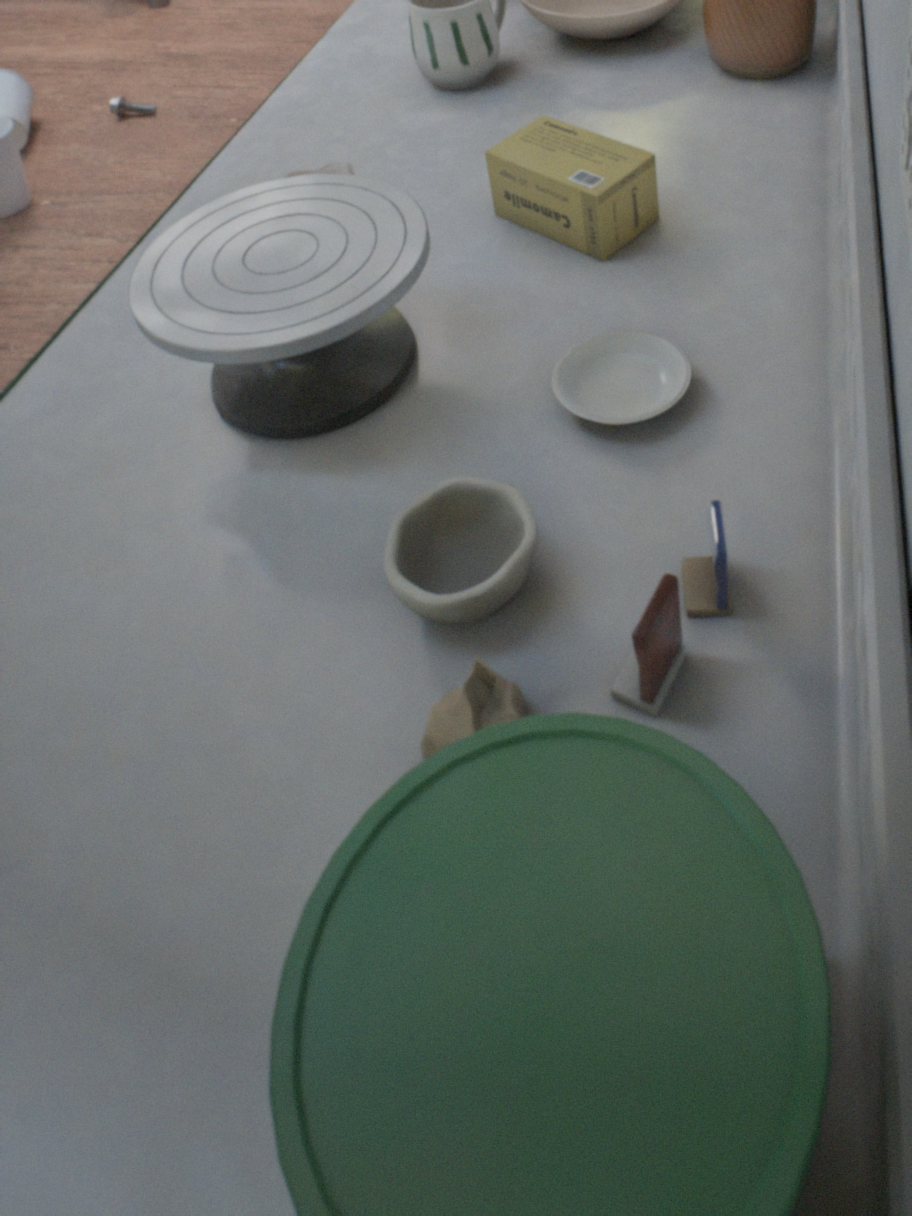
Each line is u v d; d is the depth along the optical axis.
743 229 0.887
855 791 0.496
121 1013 0.451
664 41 1.202
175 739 0.552
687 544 0.628
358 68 1.210
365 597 0.615
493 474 0.685
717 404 0.721
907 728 0.423
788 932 0.344
